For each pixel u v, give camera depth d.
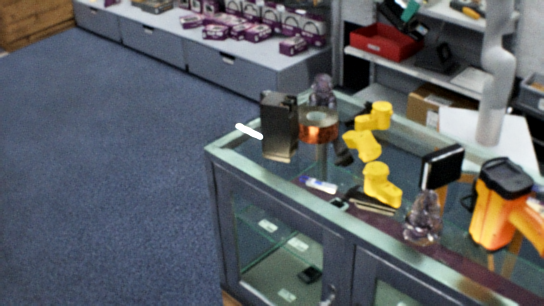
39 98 4.034
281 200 1.306
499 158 1.034
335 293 1.309
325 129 1.422
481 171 1.010
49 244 2.609
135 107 3.795
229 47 3.786
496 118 1.678
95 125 3.610
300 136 1.456
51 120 3.713
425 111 2.982
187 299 2.294
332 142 1.415
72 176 3.110
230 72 3.801
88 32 5.246
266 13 3.878
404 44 3.253
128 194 2.942
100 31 5.042
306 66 3.612
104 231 2.687
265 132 1.353
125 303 2.278
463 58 3.049
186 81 4.104
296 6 3.732
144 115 3.688
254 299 1.635
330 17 3.633
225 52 3.749
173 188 2.973
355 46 3.217
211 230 2.670
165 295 2.316
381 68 3.549
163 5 4.536
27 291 2.332
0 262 2.494
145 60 4.504
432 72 2.915
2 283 2.371
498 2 1.472
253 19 3.994
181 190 2.955
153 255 2.532
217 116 3.623
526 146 1.731
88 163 3.220
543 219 0.927
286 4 3.881
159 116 3.664
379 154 1.342
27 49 5.010
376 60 3.097
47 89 4.162
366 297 1.225
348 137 1.383
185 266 2.465
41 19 5.103
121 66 4.432
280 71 3.439
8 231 2.698
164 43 4.277
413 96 3.005
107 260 2.508
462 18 2.506
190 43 4.011
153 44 4.408
